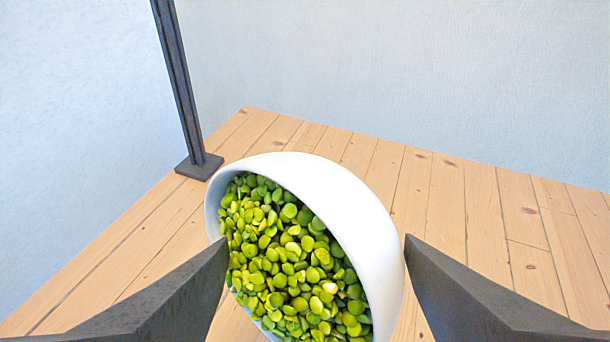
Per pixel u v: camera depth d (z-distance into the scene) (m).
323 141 0.597
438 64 0.634
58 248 0.689
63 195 0.667
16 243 0.601
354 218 0.098
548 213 0.477
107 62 0.684
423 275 0.104
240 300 0.133
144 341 0.073
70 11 0.584
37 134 0.586
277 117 0.657
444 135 0.724
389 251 0.103
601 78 0.555
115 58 0.700
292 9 0.666
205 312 0.102
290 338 0.128
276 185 0.114
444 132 0.720
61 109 0.616
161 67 0.840
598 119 0.596
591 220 0.470
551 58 0.562
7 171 0.554
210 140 0.584
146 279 0.367
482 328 0.075
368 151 0.579
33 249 0.636
